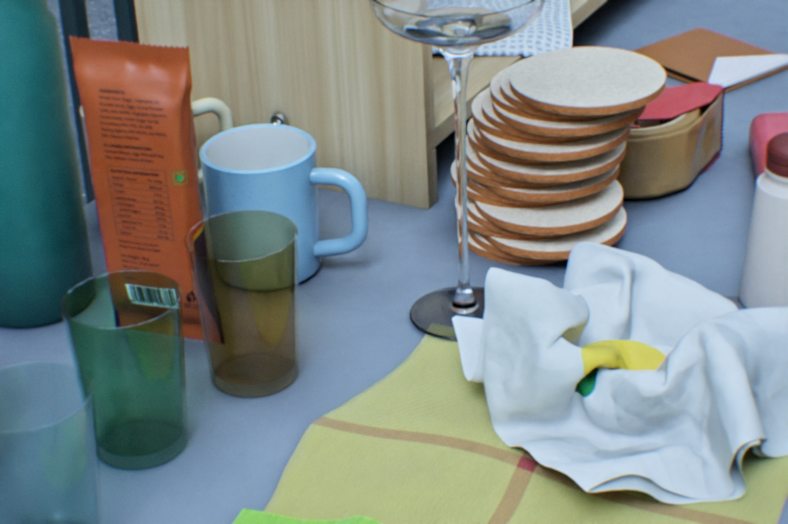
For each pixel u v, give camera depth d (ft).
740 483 3.035
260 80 4.157
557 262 3.826
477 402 3.344
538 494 3.073
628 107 3.565
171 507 3.093
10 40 3.397
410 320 3.634
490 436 3.240
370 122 4.056
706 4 5.204
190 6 4.161
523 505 3.047
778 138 3.480
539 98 3.596
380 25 3.924
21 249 3.583
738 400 2.976
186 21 4.187
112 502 3.115
